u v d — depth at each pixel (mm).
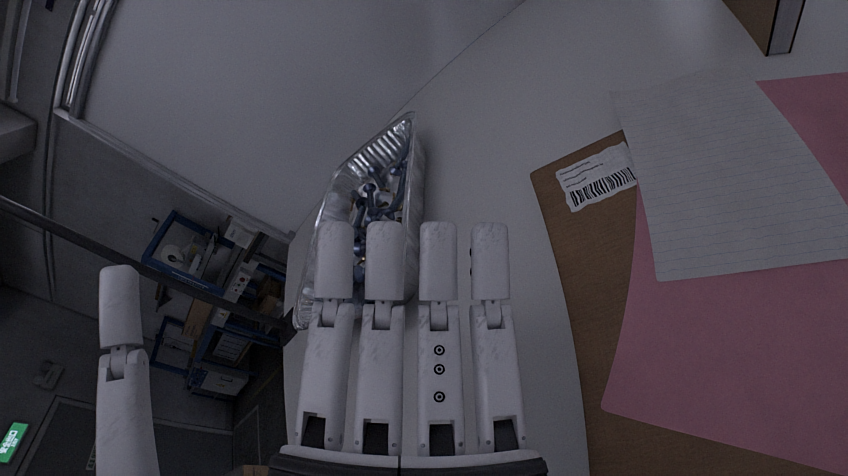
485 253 97
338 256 96
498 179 292
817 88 83
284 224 681
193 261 1584
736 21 140
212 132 463
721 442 79
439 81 528
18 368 946
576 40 302
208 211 1836
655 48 207
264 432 1933
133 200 1464
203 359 2075
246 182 569
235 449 2260
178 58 337
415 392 241
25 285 1220
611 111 224
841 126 70
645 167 178
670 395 111
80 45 762
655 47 207
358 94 538
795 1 73
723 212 124
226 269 1780
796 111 95
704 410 93
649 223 162
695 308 121
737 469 67
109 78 286
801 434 53
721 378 94
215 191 547
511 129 313
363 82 524
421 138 453
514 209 261
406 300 295
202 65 368
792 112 97
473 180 318
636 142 188
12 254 1037
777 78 108
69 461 947
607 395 137
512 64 378
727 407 85
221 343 2120
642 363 131
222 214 1907
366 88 535
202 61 364
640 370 130
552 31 350
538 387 174
